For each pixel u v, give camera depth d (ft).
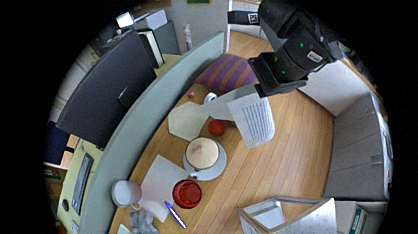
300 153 4.439
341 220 2.479
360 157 2.506
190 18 3.222
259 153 4.412
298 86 0.558
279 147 4.477
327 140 4.619
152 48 1.804
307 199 2.068
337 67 2.602
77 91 0.635
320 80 3.665
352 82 2.579
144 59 1.376
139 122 1.260
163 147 1.477
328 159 4.403
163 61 2.334
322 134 4.680
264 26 0.391
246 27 6.020
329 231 1.337
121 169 1.283
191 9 2.743
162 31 3.546
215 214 3.933
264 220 3.128
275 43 0.417
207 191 1.368
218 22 3.186
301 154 4.430
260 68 0.518
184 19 3.311
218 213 3.942
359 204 2.136
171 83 1.395
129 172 1.462
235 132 1.527
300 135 4.621
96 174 0.928
